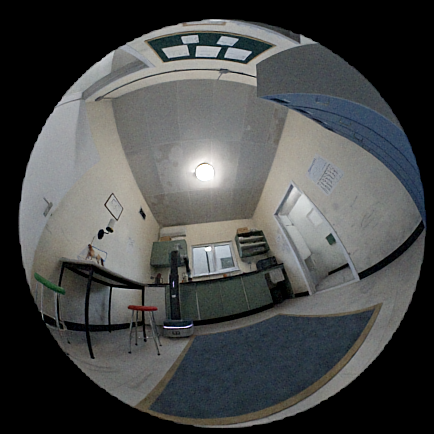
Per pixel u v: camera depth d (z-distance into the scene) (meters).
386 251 0.367
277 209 2.549
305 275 1.735
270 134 1.819
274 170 2.402
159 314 1.570
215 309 1.784
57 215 0.350
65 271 0.368
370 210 0.598
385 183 0.337
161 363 0.349
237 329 1.107
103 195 1.114
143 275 2.033
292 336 0.519
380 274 0.351
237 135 1.802
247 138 1.870
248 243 3.407
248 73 0.629
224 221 3.913
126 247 1.640
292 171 1.846
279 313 1.281
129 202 1.850
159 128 1.402
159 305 1.683
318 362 0.144
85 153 0.564
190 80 0.857
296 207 3.877
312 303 1.052
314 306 0.913
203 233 3.539
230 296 1.962
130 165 1.744
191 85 0.936
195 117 1.413
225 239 3.460
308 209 3.295
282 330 0.698
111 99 0.574
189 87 0.958
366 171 0.551
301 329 0.560
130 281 0.854
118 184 1.468
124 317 1.033
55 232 0.318
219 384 0.197
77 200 0.637
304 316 0.785
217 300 1.898
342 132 0.542
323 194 1.284
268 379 0.178
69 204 0.517
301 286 1.793
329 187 1.153
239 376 0.249
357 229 0.795
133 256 1.818
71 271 0.452
